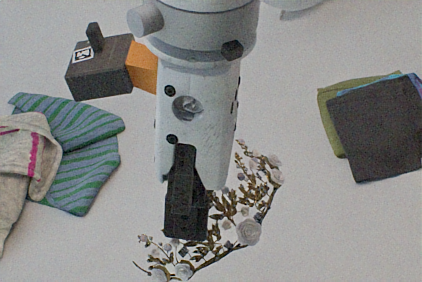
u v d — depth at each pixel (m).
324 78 1.376
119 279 1.195
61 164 1.346
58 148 1.349
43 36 1.565
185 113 0.741
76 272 1.215
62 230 1.268
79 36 1.547
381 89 1.270
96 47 0.765
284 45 1.441
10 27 1.598
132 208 1.272
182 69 0.718
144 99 1.415
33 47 1.549
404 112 1.257
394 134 1.242
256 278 1.158
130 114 1.399
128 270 1.202
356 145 1.238
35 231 1.275
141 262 1.207
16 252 1.256
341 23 1.452
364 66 1.378
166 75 0.721
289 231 1.198
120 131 1.371
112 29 1.544
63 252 1.241
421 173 1.224
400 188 1.213
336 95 1.317
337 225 1.191
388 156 1.233
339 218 1.198
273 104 1.359
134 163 1.328
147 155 1.335
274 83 1.388
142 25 0.697
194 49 0.710
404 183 1.217
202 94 0.720
